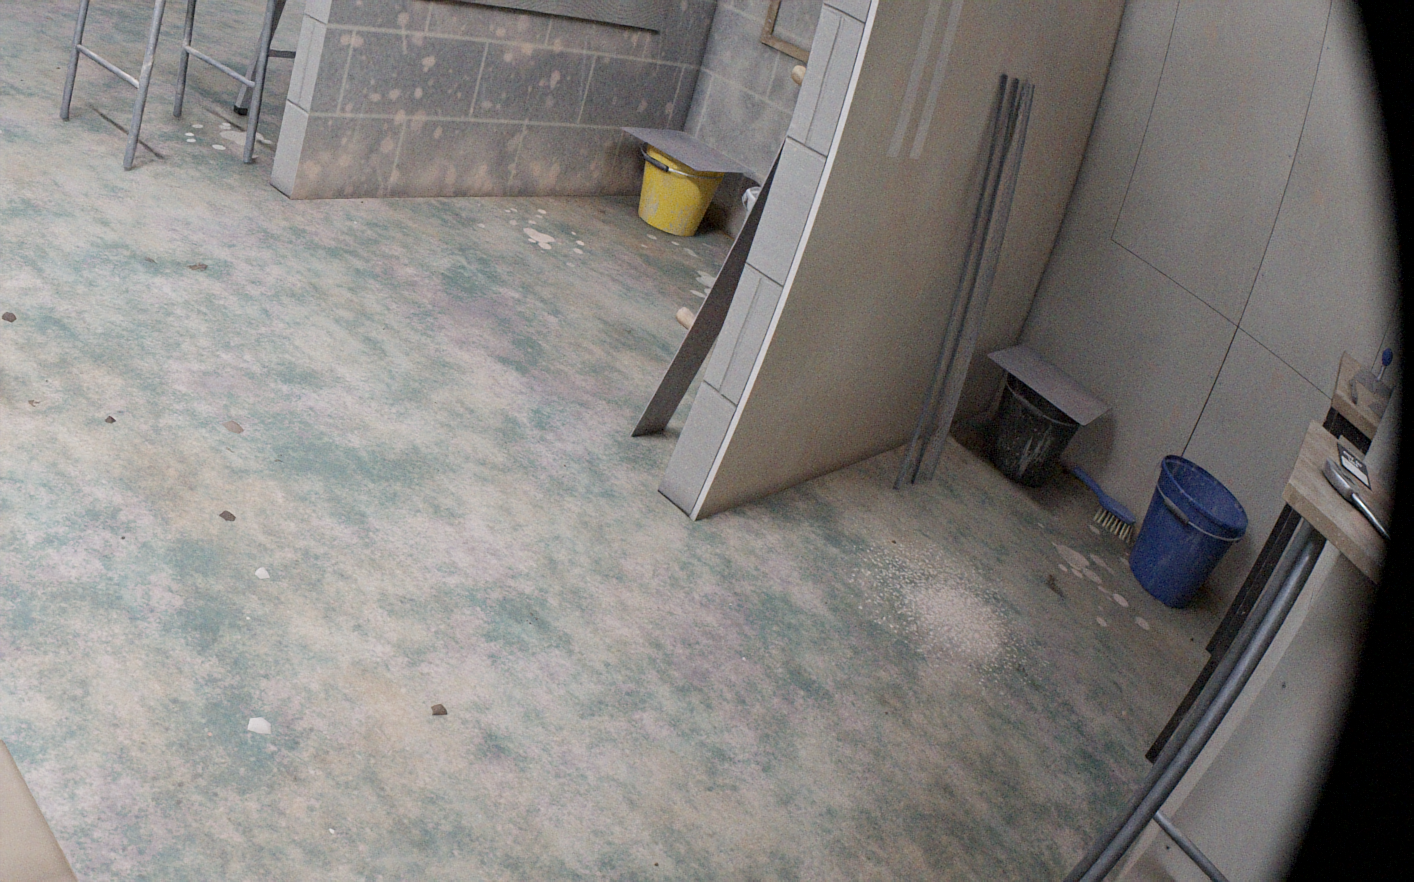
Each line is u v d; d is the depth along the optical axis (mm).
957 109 1706
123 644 1473
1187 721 925
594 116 3271
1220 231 1797
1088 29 1897
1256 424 1714
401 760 1342
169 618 1528
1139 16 1939
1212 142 1790
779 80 3104
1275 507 1649
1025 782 1308
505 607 1627
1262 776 835
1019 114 1833
